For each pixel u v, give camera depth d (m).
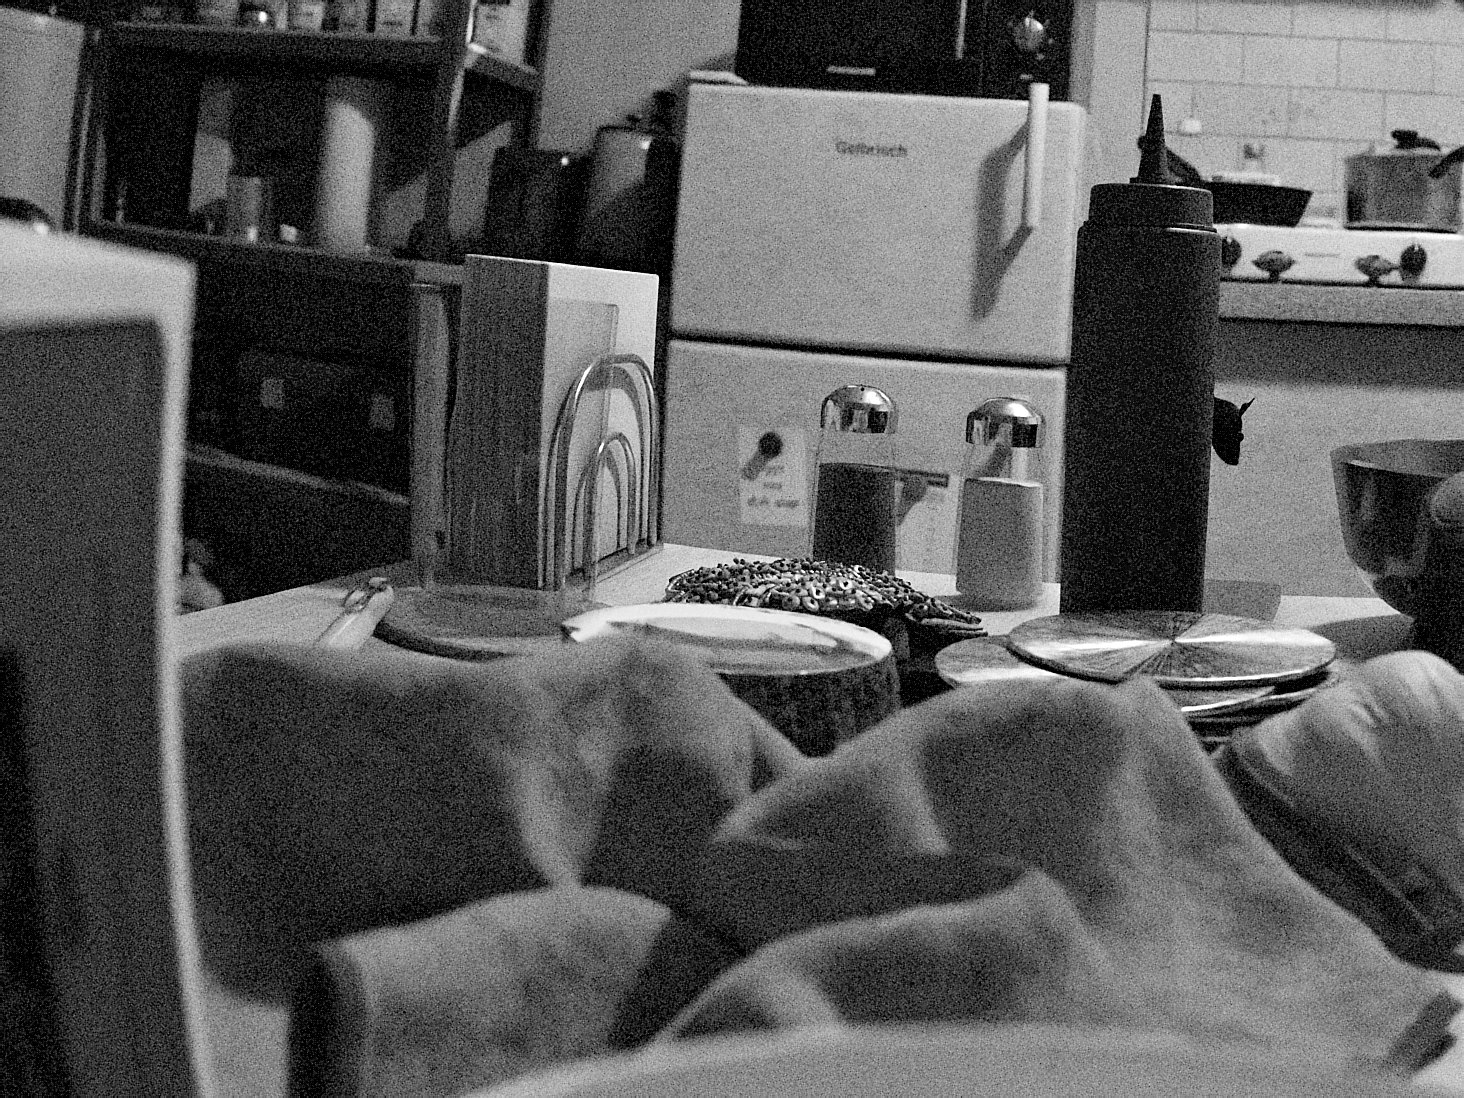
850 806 0.208
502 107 2.431
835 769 0.210
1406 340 1.781
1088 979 0.187
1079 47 2.040
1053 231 1.794
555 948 0.173
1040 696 0.236
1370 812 0.269
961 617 0.529
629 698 0.242
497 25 2.338
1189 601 0.520
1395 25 2.428
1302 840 0.266
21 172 2.007
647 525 0.640
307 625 0.404
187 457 1.997
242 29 2.111
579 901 0.183
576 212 2.110
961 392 1.764
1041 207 1.799
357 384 2.076
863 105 1.822
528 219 2.074
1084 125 1.887
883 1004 0.170
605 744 0.234
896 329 1.777
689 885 0.221
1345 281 1.870
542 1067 0.162
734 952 0.194
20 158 2.007
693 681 0.250
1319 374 1.775
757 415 1.761
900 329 1.777
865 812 0.208
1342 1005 0.221
